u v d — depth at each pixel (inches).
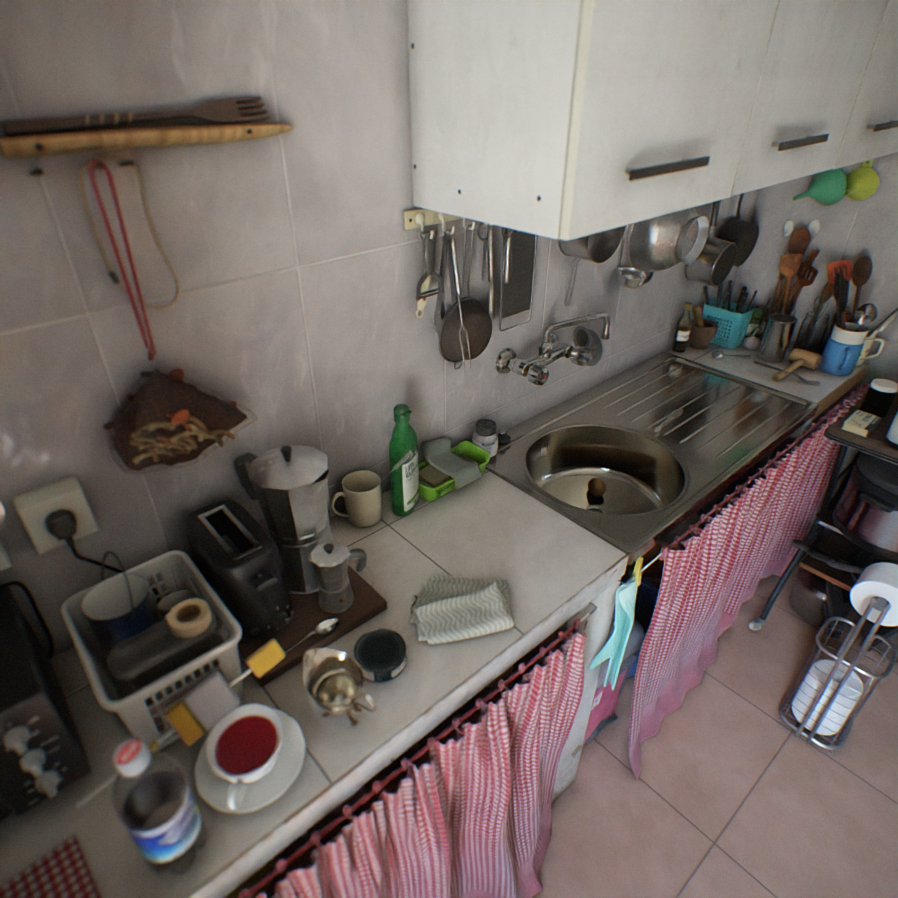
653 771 65.55
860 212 70.93
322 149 37.27
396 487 49.42
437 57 36.67
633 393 69.84
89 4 27.28
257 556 36.57
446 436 56.83
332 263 41.09
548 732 46.40
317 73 35.16
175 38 29.92
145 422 33.89
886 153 63.21
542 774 52.73
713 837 59.88
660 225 60.77
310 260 39.90
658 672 64.81
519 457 58.83
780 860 58.09
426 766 35.02
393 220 42.90
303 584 42.22
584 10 28.82
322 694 35.41
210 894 28.69
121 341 34.15
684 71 35.08
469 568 45.81
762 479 58.11
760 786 64.04
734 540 59.93
